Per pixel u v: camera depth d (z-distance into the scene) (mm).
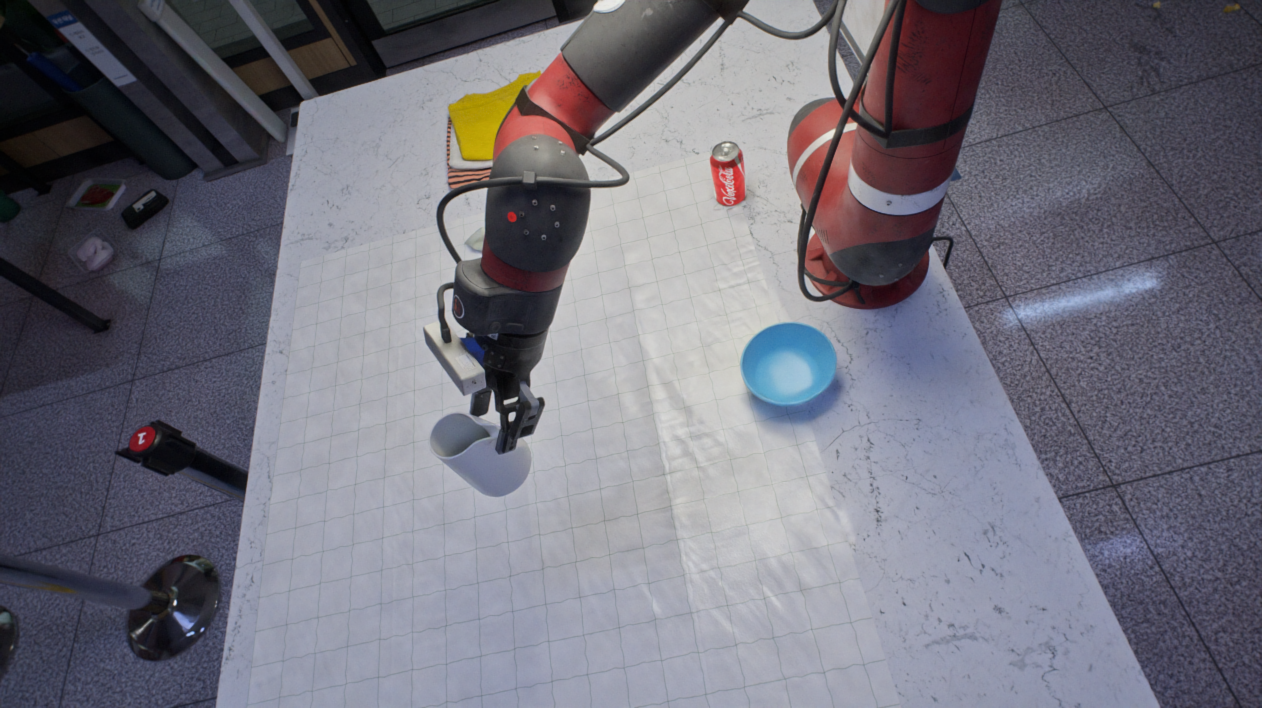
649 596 1016
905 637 924
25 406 2677
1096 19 2524
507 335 680
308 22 3039
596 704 960
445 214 1487
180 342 2674
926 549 971
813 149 880
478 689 1001
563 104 690
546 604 1039
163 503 2326
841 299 1179
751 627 967
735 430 1113
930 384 1086
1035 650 887
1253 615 1571
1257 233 2006
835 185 842
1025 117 2375
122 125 2910
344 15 2959
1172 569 1646
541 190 586
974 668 891
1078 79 2408
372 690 1031
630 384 1192
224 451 2380
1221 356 1860
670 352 1208
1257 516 1663
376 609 1090
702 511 1061
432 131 1629
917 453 1038
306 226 1558
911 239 771
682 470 1099
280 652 1088
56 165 3314
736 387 1149
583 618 1020
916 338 1128
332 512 1190
